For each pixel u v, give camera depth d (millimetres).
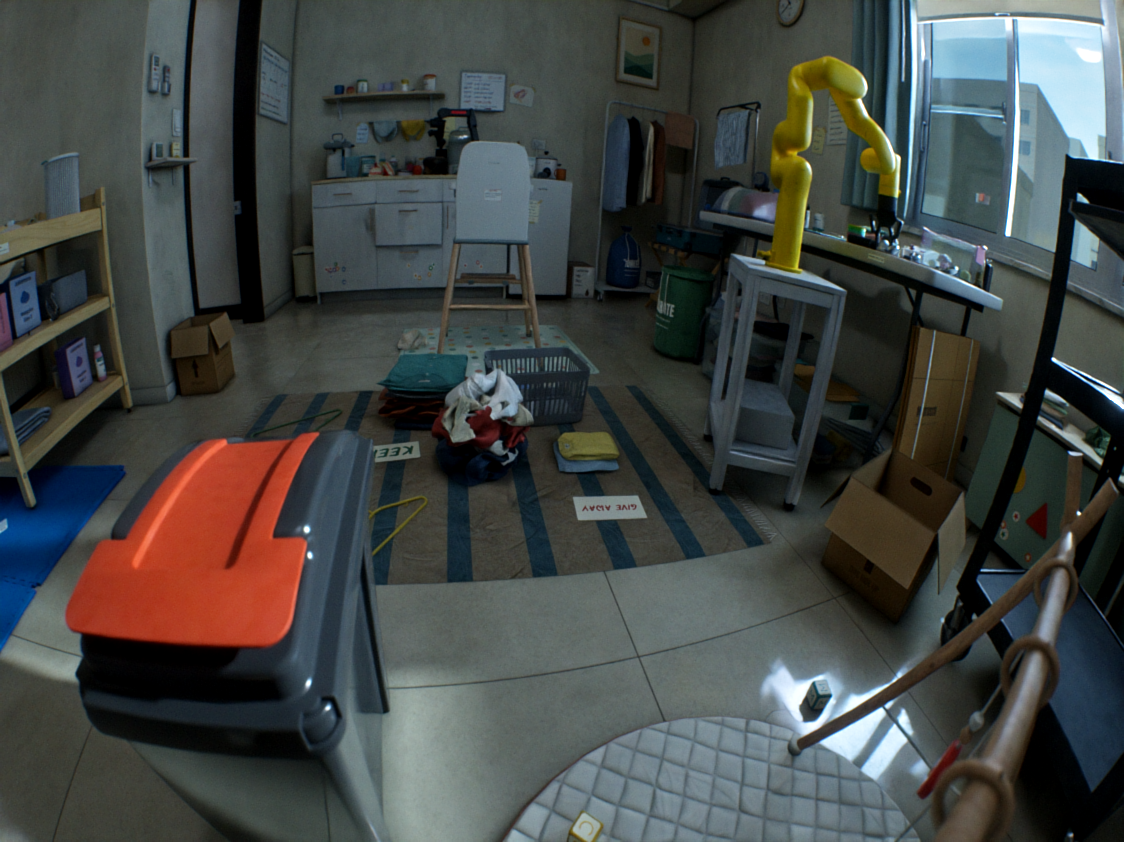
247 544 310
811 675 817
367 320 2905
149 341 1551
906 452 1277
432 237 3269
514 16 3172
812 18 2086
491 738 706
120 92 1103
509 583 1038
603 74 3517
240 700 257
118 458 1238
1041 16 684
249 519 343
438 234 3272
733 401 1287
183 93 1478
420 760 653
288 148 3095
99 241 1242
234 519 339
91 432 1357
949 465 1395
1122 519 563
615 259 3786
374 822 408
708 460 1601
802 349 1888
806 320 2615
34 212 1089
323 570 369
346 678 323
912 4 1303
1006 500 662
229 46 2177
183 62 1404
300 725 257
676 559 1140
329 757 301
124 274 1406
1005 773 104
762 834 533
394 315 3035
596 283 3913
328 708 279
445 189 3207
